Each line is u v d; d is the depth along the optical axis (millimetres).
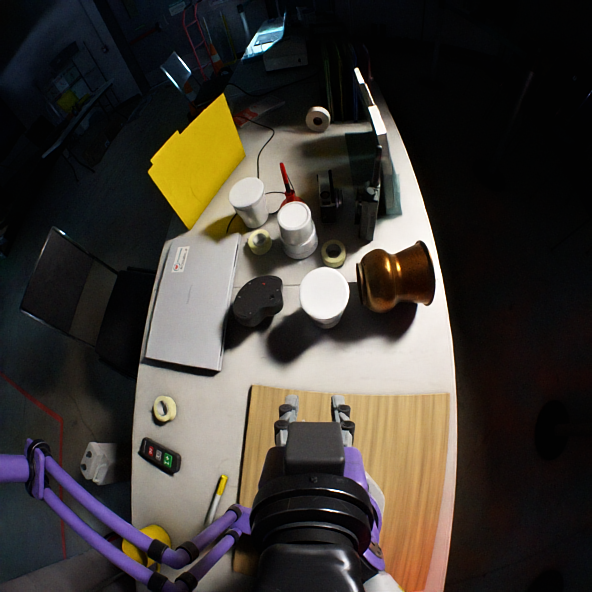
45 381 1446
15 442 1231
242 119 866
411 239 558
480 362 1028
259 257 610
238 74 1132
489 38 2083
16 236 2899
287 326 532
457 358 1069
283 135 791
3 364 1671
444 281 1238
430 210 1427
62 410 1310
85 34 2098
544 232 1193
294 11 2591
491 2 1406
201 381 514
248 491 396
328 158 708
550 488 612
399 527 317
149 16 2353
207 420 477
